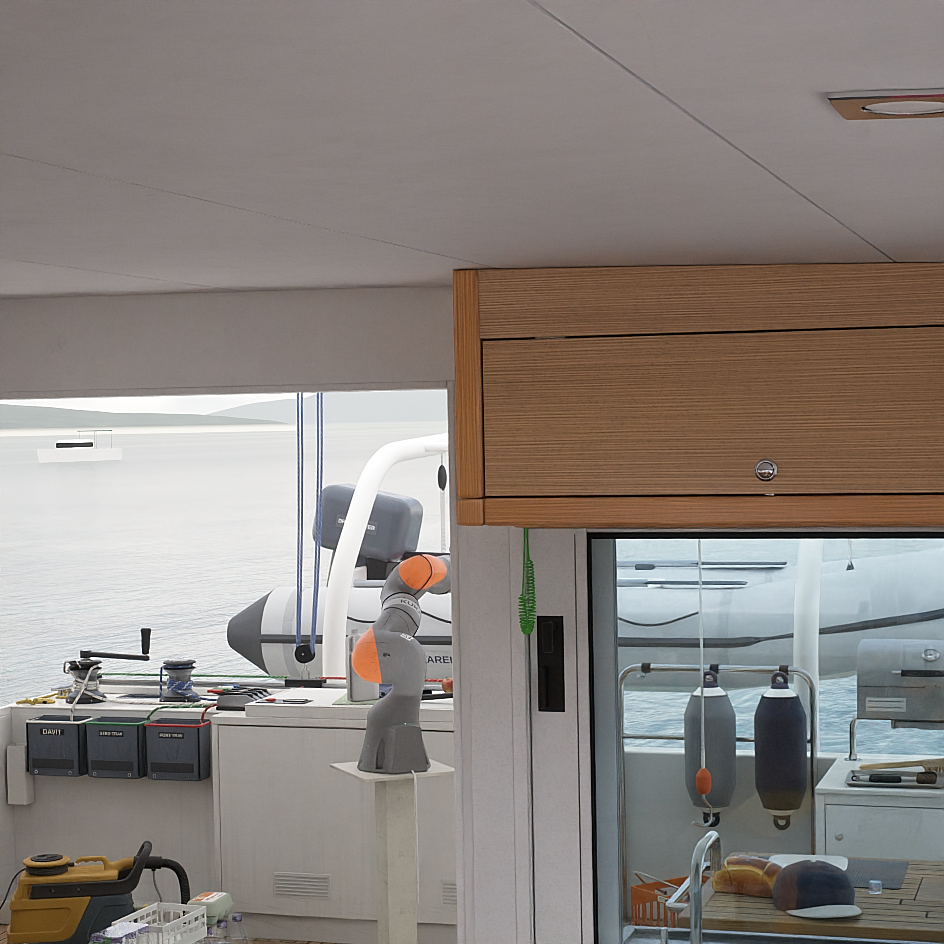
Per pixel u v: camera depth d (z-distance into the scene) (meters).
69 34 0.966
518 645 2.954
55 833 7.603
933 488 2.439
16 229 2.022
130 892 6.948
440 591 7.119
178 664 7.607
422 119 1.248
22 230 2.033
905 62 1.024
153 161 1.470
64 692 7.896
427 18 0.920
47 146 1.386
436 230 2.040
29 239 2.139
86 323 3.153
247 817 7.240
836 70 1.051
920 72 1.054
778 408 2.491
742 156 1.420
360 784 7.109
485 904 2.983
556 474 2.576
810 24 0.924
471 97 1.156
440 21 0.926
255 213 1.864
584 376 2.562
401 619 6.758
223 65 1.052
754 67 1.044
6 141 1.360
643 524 2.543
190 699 7.613
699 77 1.078
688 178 1.561
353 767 6.684
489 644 2.969
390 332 3.007
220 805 7.269
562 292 2.567
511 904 2.971
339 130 1.300
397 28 0.945
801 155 1.411
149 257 2.395
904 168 1.481
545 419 2.578
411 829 6.652
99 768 7.410
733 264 2.510
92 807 7.554
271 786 7.209
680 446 2.528
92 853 7.560
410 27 0.942
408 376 3.000
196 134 1.323
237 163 1.481
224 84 1.115
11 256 2.365
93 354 3.151
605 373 2.554
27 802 7.566
